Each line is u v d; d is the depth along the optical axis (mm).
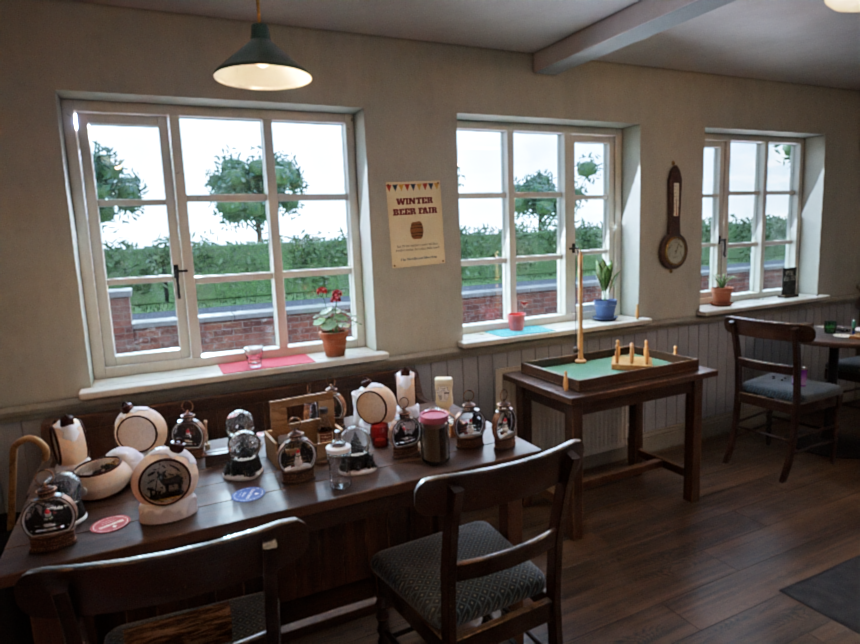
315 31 2631
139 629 1383
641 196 3565
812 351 4477
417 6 2419
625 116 3443
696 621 2182
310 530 1684
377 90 2784
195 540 1481
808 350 4454
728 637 2091
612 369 3028
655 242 3657
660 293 3724
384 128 2820
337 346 2803
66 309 2338
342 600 2392
